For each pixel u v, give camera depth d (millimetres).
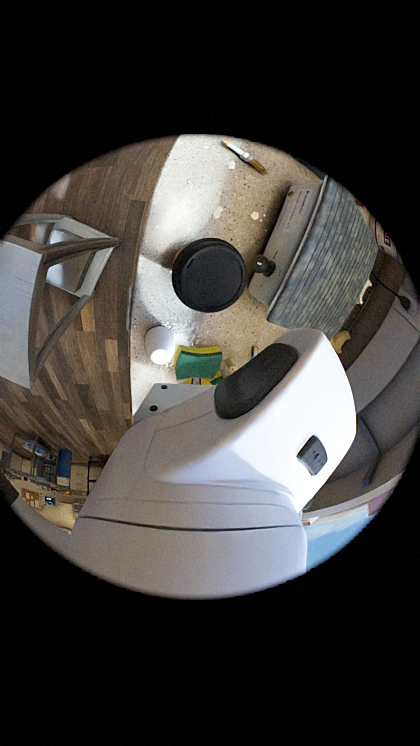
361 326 324
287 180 99
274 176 97
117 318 1081
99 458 3296
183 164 85
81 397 1580
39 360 372
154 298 210
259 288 186
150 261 173
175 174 95
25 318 204
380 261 192
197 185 111
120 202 540
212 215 144
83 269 595
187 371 296
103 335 1144
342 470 336
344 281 138
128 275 888
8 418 1481
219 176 103
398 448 146
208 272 106
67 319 563
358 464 287
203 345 296
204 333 276
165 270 186
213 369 309
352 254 108
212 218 147
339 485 278
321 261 117
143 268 177
